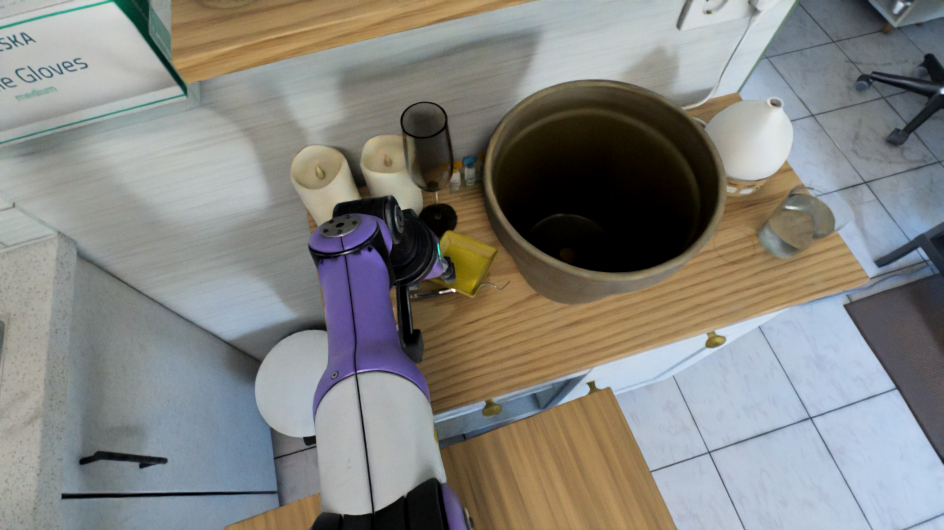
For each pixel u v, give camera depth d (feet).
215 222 2.530
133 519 2.308
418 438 0.653
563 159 2.039
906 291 4.923
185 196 2.292
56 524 1.794
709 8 2.127
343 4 1.160
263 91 1.891
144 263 2.672
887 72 6.232
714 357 4.755
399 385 0.705
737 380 4.650
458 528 0.531
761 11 2.111
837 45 6.479
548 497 1.702
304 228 2.810
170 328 3.129
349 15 1.142
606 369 2.695
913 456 4.278
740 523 4.133
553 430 1.797
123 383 2.517
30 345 1.998
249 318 3.665
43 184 1.980
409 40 1.870
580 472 1.731
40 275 2.140
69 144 1.846
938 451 4.263
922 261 5.080
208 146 2.059
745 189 2.211
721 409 4.544
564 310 2.124
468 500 1.710
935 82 5.584
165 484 2.632
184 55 1.113
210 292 3.157
